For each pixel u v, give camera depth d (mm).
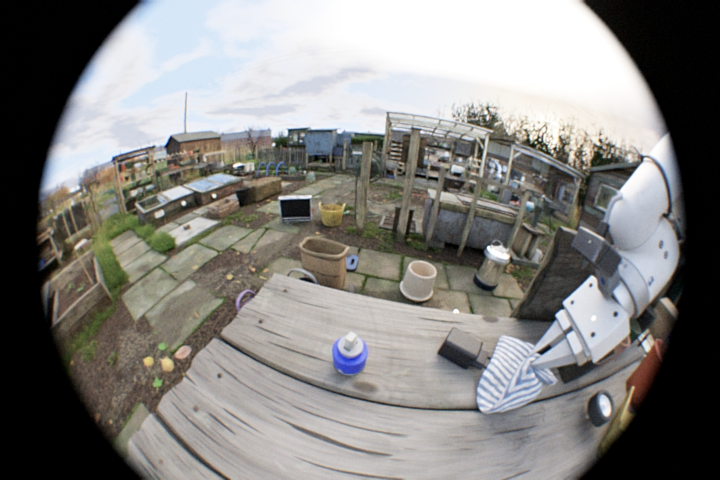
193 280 1304
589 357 70
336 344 194
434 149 7358
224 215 2630
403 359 222
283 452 99
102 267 878
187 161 4117
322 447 113
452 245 2344
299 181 5212
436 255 2088
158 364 561
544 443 64
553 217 5158
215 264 1567
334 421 143
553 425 79
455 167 6974
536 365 127
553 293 227
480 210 1847
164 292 1074
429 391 178
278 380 177
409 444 118
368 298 326
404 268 1824
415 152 1816
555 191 5374
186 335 833
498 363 177
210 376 153
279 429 123
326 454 106
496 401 142
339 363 175
